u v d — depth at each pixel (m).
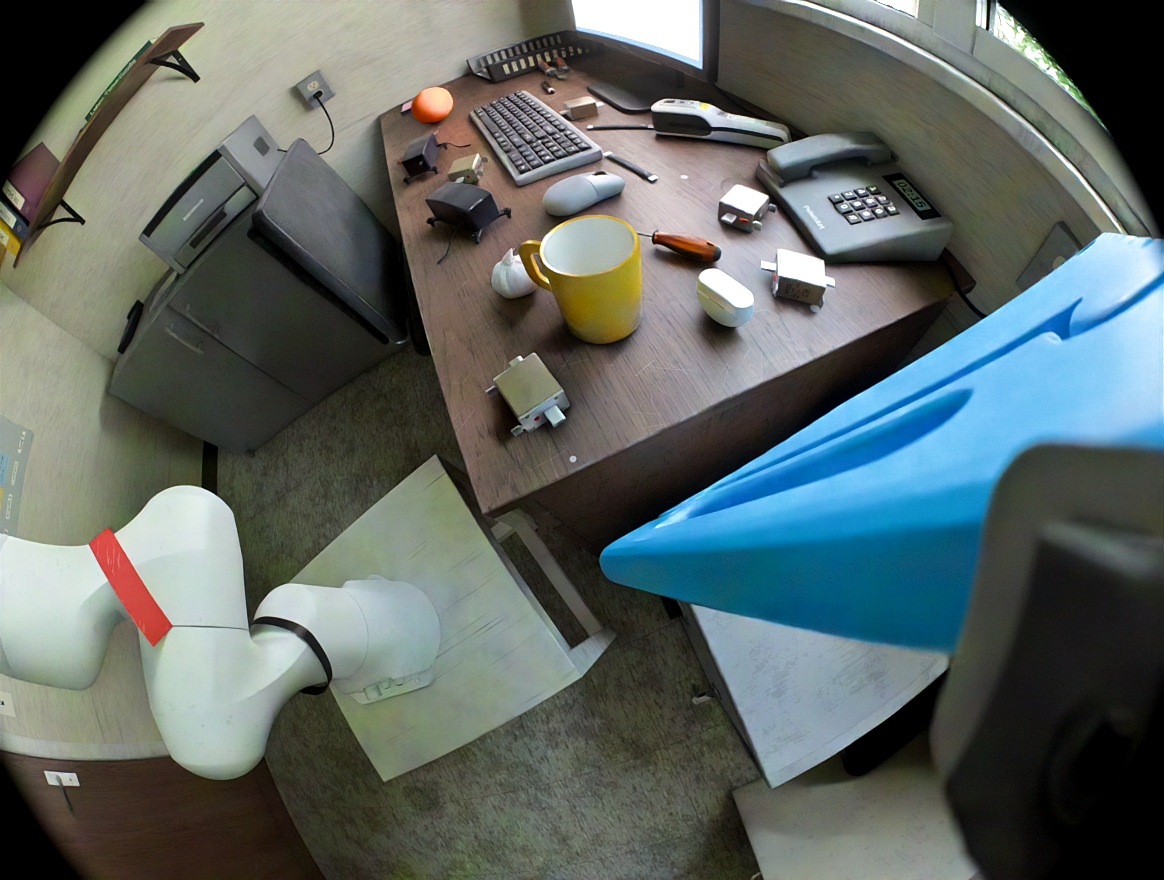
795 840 0.449
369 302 0.643
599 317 0.321
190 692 0.161
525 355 0.378
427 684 0.485
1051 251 0.135
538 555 0.923
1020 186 0.138
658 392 0.339
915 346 0.493
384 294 0.705
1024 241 0.183
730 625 0.431
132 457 0.965
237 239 0.659
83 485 0.669
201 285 0.691
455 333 0.406
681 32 0.293
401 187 0.556
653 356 0.350
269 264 0.783
